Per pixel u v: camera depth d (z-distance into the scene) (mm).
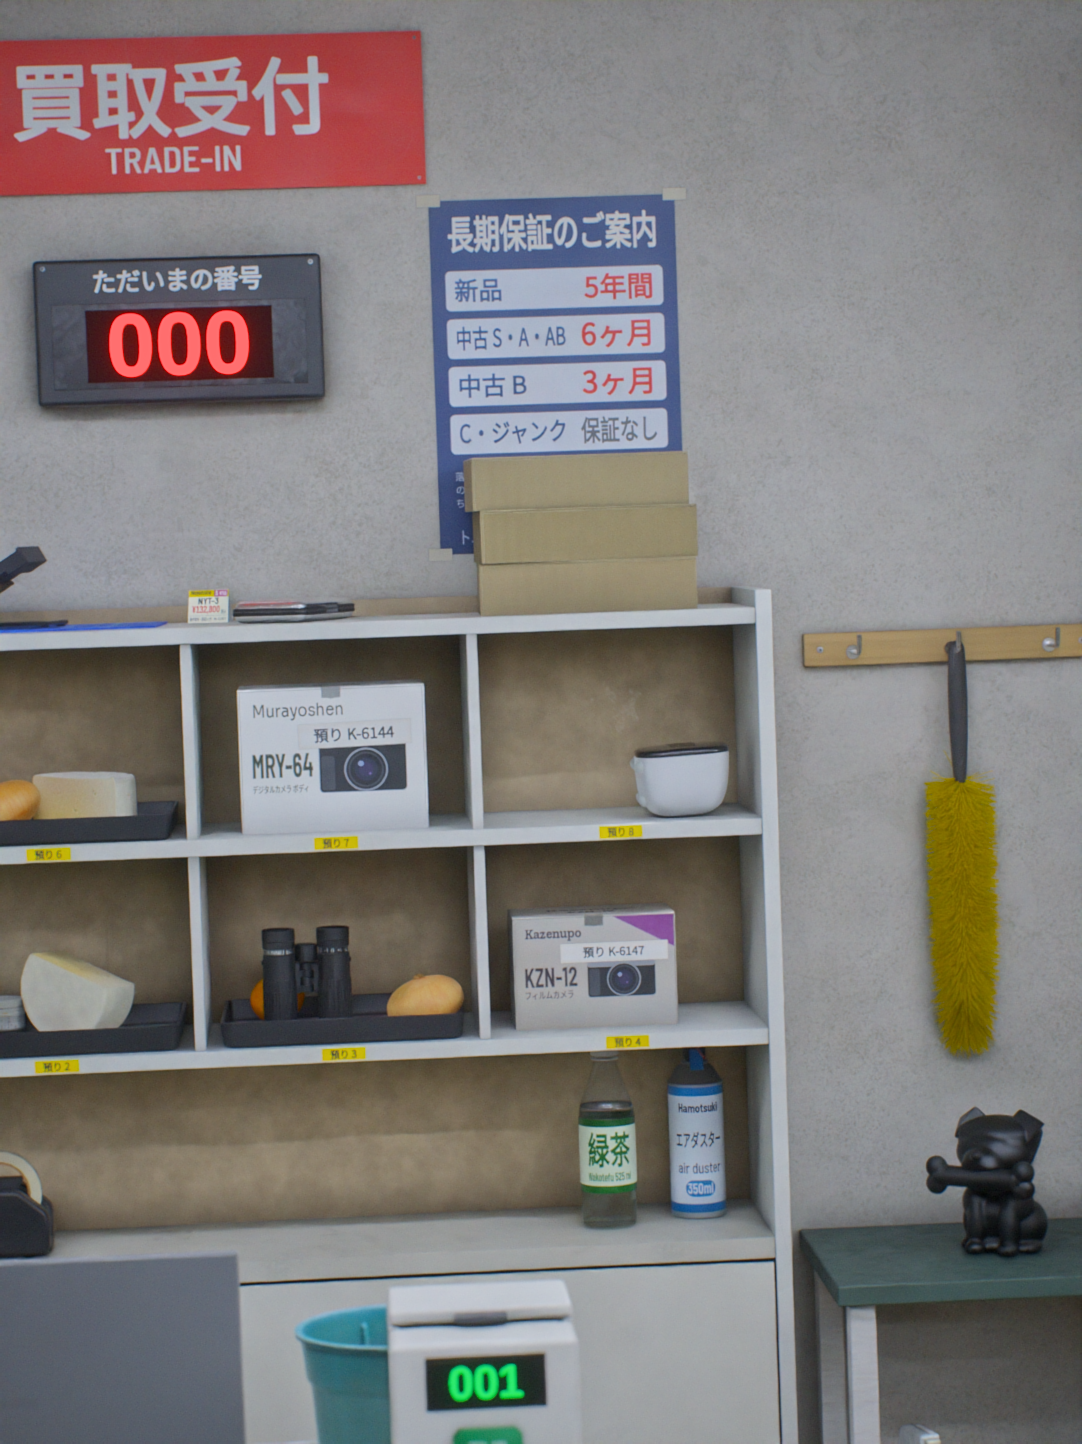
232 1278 2789
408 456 4329
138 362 4260
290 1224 4320
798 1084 4389
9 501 4305
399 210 4315
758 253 4341
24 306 4296
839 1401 4356
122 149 4289
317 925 4338
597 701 4345
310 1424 4119
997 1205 4201
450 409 4328
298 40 4295
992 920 4338
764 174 4337
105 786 4165
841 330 4351
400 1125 4355
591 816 4227
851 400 4355
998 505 4371
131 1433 2827
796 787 4373
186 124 4292
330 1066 4347
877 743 4376
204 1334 2803
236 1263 2786
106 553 4314
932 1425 4418
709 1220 4254
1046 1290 4072
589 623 4099
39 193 4286
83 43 4281
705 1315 4139
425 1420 2666
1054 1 4347
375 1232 4252
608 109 4323
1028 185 4355
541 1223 4271
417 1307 2733
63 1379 2808
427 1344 2666
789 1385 4148
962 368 4361
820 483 4358
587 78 4320
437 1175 4360
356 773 4148
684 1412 4142
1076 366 4368
